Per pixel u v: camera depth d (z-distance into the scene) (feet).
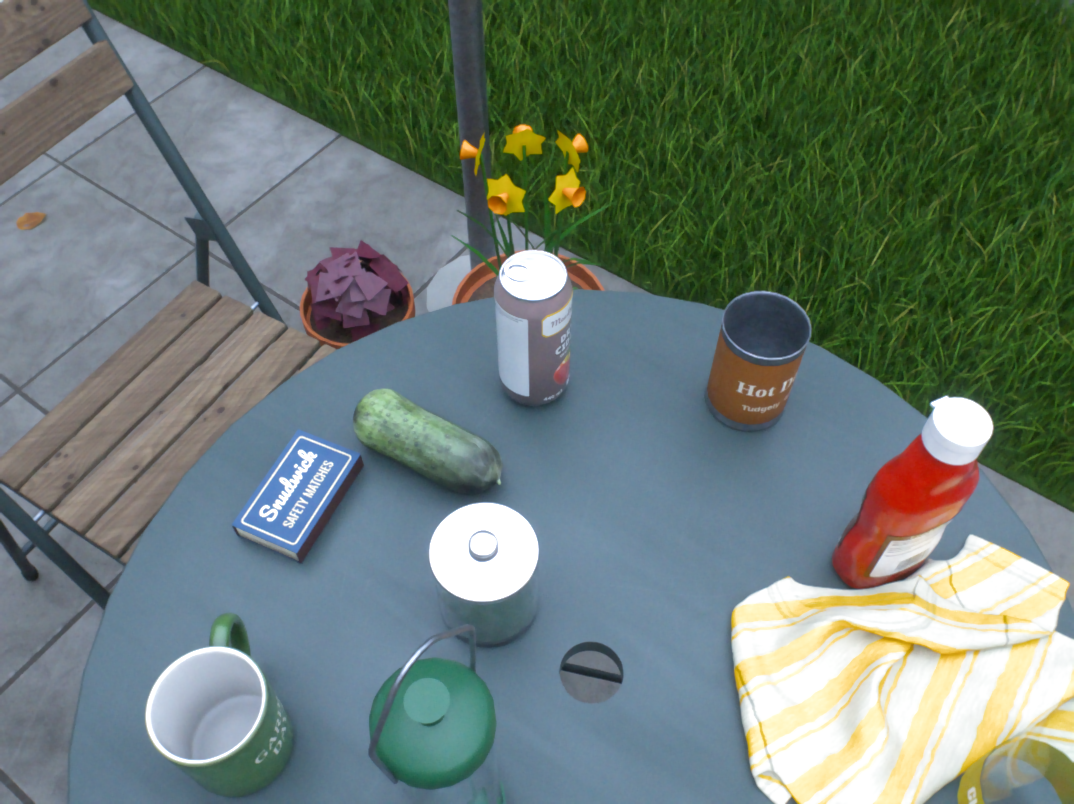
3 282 6.445
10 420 5.799
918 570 2.583
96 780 2.312
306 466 2.751
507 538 2.347
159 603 2.579
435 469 2.682
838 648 2.465
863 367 5.989
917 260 6.271
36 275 6.480
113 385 4.093
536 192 6.564
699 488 2.782
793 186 6.938
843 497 2.763
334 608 2.571
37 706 4.789
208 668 2.245
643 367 3.036
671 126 6.763
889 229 6.492
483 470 2.656
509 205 4.364
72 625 5.043
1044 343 6.098
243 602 2.581
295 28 7.767
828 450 2.856
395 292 5.503
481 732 1.679
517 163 6.878
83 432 3.950
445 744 1.658
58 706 4.789
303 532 2.629
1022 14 7.921
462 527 2.365
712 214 6.690
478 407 2.949
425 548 2.674
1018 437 5.685
